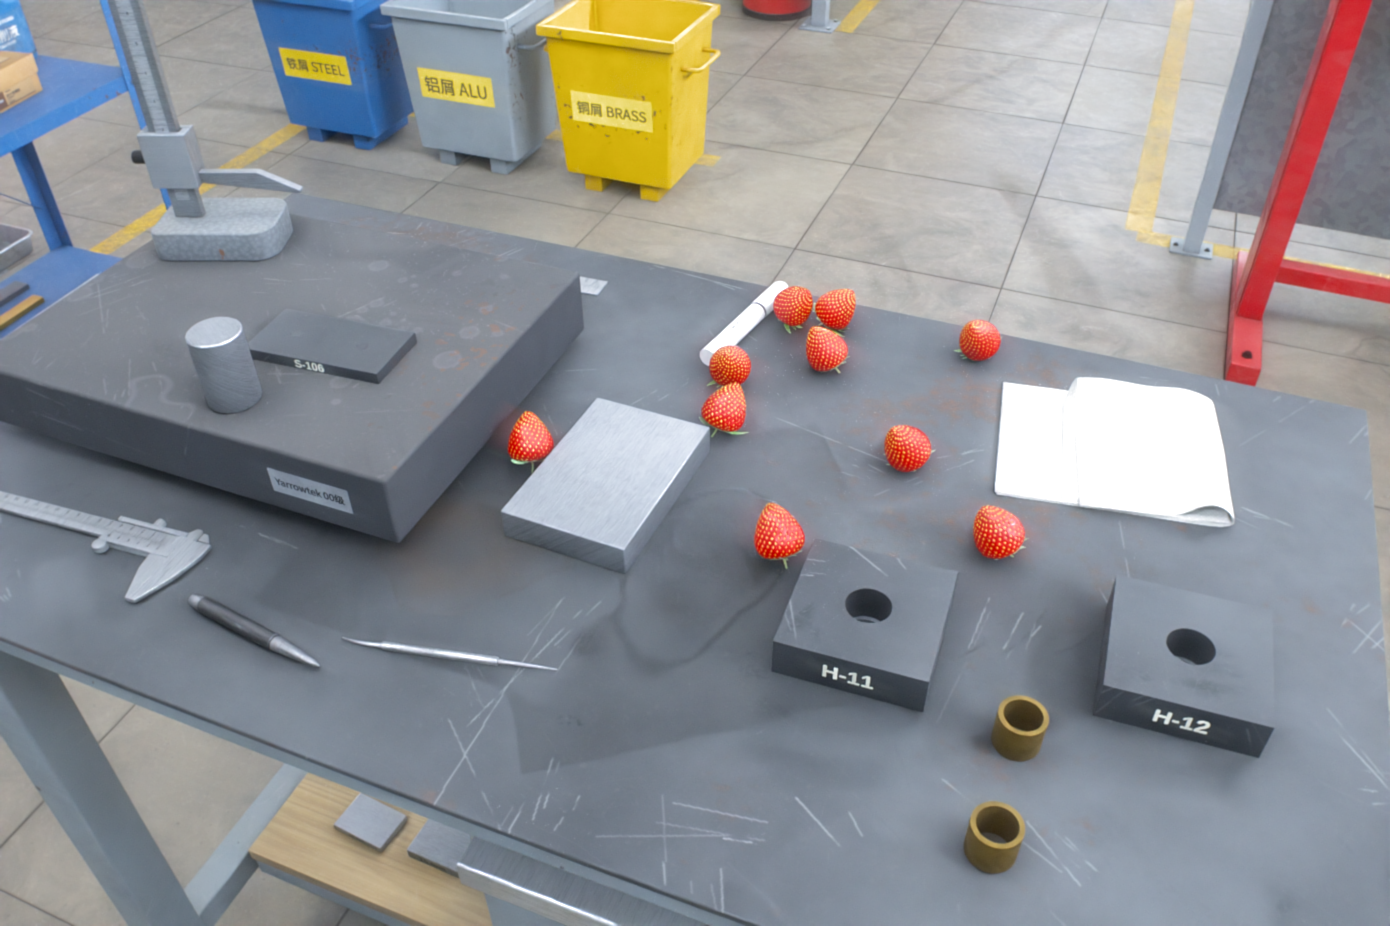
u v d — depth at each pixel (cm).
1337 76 208.2
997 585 79.9
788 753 69.2
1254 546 82.7
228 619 76.4
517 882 72.2
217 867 132.4
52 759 101.1
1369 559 81.5
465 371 87.6
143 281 98.3
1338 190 253.4
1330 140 247.7
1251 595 78.9
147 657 75.2
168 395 85.5
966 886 62.4
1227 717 67.4
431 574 81.0
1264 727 66.9
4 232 281.0
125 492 87.9
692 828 65.3
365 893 128.0
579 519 81.7
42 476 89.5
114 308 95.0
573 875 72.6
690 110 287.2
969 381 98.5
